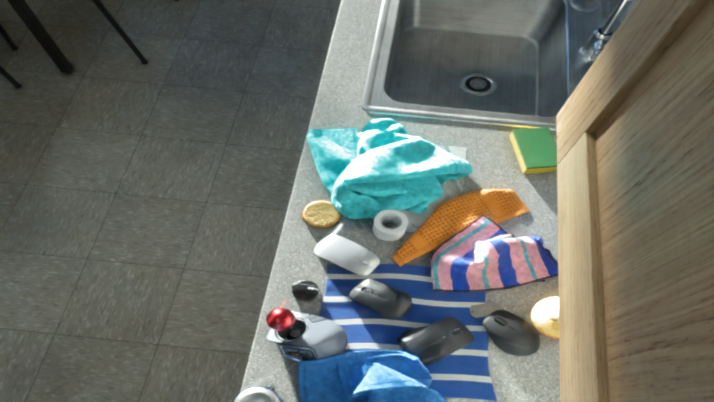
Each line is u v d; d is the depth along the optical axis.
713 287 0.292
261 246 2.043
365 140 1.165
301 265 1.067
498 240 1.059
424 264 1.077
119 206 2.102
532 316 0.987
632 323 0.369
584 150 0.487
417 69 1.536
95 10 2.592
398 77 1.519
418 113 1.249
